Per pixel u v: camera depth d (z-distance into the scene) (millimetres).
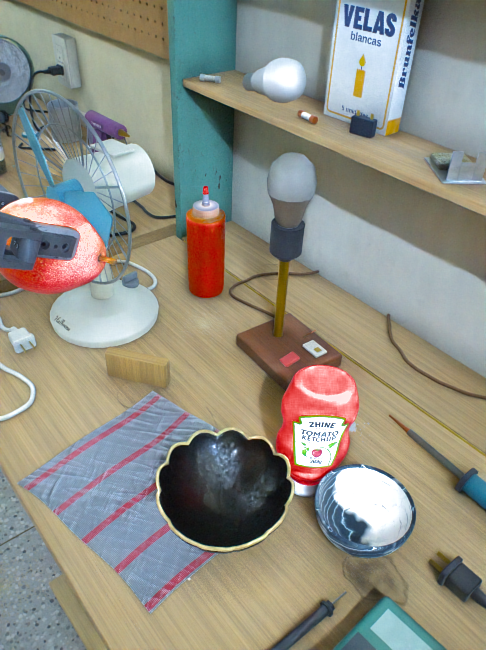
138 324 848
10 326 862
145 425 716
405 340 867
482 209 598
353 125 739
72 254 405
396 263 857
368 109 748
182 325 878
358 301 943
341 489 621
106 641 515
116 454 679
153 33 1105
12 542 1543
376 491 619
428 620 539
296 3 825
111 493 636
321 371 579
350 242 916
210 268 899
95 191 732
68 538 593
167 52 1092
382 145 719
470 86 671
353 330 882
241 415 735
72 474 654
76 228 418
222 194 1102
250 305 917
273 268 1014
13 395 750
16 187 1236
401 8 662
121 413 731
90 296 861
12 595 1431
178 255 1038
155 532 600
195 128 987
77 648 1339
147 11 1094
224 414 736
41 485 641
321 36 812
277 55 891
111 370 776
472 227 736
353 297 952
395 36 681
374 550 540
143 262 1016
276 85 801
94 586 554
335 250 949
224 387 775
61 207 422
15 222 358
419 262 823
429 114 725
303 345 810
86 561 574
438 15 670
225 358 821
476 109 676
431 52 693
